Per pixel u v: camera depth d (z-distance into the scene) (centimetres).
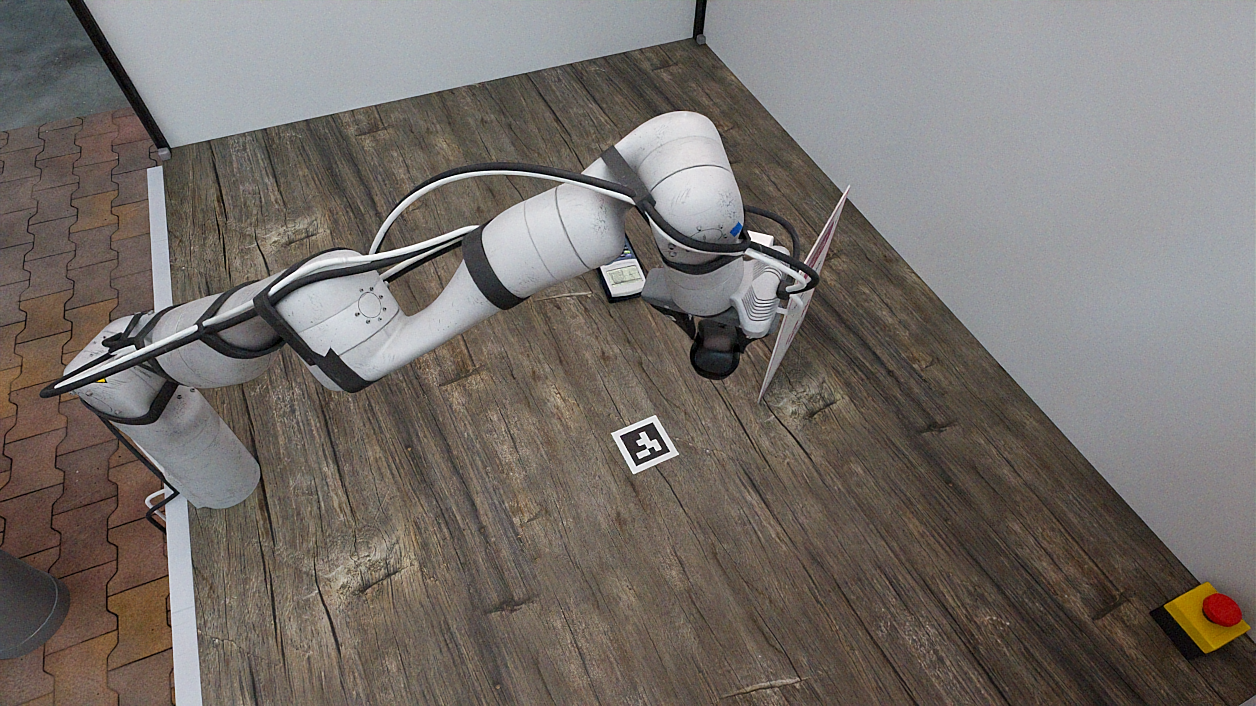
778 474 109.5
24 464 204.7
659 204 50.3
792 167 154.5
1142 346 97.9
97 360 75.3
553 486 107.2
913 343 125.9
